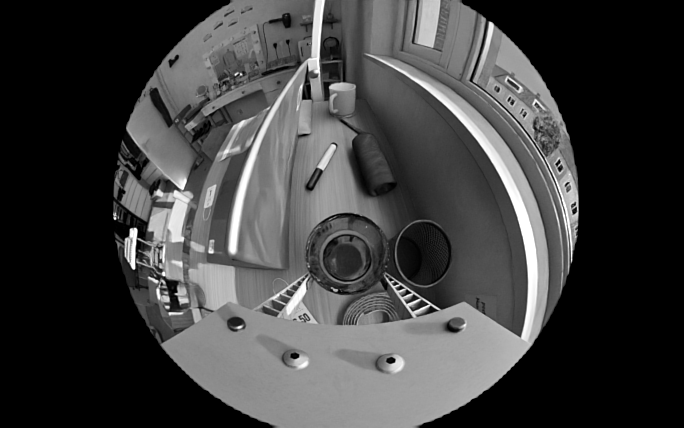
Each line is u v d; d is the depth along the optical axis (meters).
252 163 0.051
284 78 0.897
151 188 0.978
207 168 1.356
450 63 0.162
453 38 0.096
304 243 0.246
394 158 0.330
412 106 0.268
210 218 0.265
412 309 0.071
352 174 0.309
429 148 0.253
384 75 0.347
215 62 0.546
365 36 0.342
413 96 0.249
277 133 0.091
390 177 0.244
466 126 0.123
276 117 0.077
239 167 0.310
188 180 1.299
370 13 0.193
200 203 0.284
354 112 0.417
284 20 0.436
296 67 0.849
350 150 0.341
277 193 0.120
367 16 0.224
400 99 0.310
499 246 0.108
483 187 0.137
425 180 0.292
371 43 0.329
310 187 0.278
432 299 0.195
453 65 0.158
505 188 0.085
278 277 0.218
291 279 0.218
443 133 0.199
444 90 0.186
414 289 0.207
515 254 0.068
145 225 0.867
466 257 0.174
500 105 0.112
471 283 0.152
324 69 1.138
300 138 0.367
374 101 0.511
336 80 1.085
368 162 0.266
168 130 0.705
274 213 0.108
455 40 0.097
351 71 0.787
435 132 0.220
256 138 0.056
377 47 0.346
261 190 0.068
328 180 0.303
